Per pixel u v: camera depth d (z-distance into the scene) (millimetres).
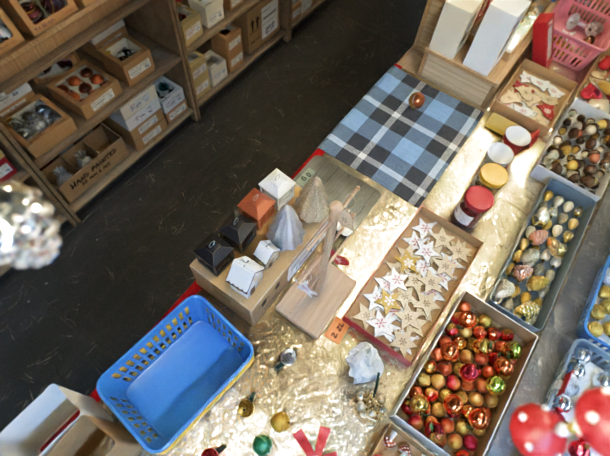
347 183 1164
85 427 763
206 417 892
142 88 1993
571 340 1012
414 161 1233
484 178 1099
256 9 2435
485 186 1183
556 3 1455
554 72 1385
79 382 1797
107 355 1854
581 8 1569
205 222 2181
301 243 946
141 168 2313
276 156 2400
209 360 906
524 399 944
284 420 861
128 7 1708
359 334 991
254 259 944
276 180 957
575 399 931
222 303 1007
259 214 930
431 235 1110
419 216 1144
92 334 1891
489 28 1166
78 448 784
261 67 2718
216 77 2459
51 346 1858
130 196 2227
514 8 1118
